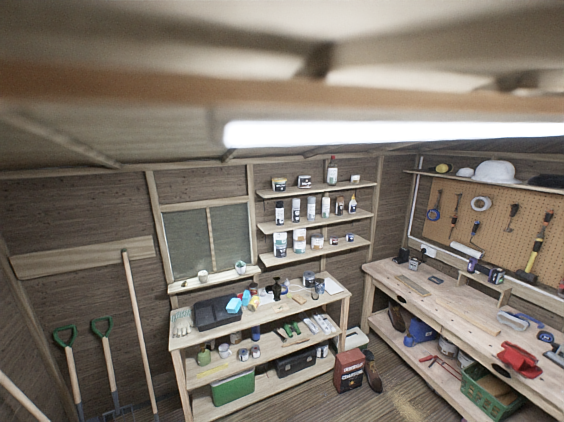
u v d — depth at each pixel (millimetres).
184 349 1963
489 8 204
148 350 1942
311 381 2205
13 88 281
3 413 1272
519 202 1700
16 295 1456
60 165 1363
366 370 2239
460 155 2037
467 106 573
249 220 1922
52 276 1537
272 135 422
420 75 622
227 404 1939
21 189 1356
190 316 1799
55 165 1348
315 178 2063
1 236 1371
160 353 1991
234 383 1904
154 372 2021
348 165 2154
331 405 2005
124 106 358
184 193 1694
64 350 1696
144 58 425
